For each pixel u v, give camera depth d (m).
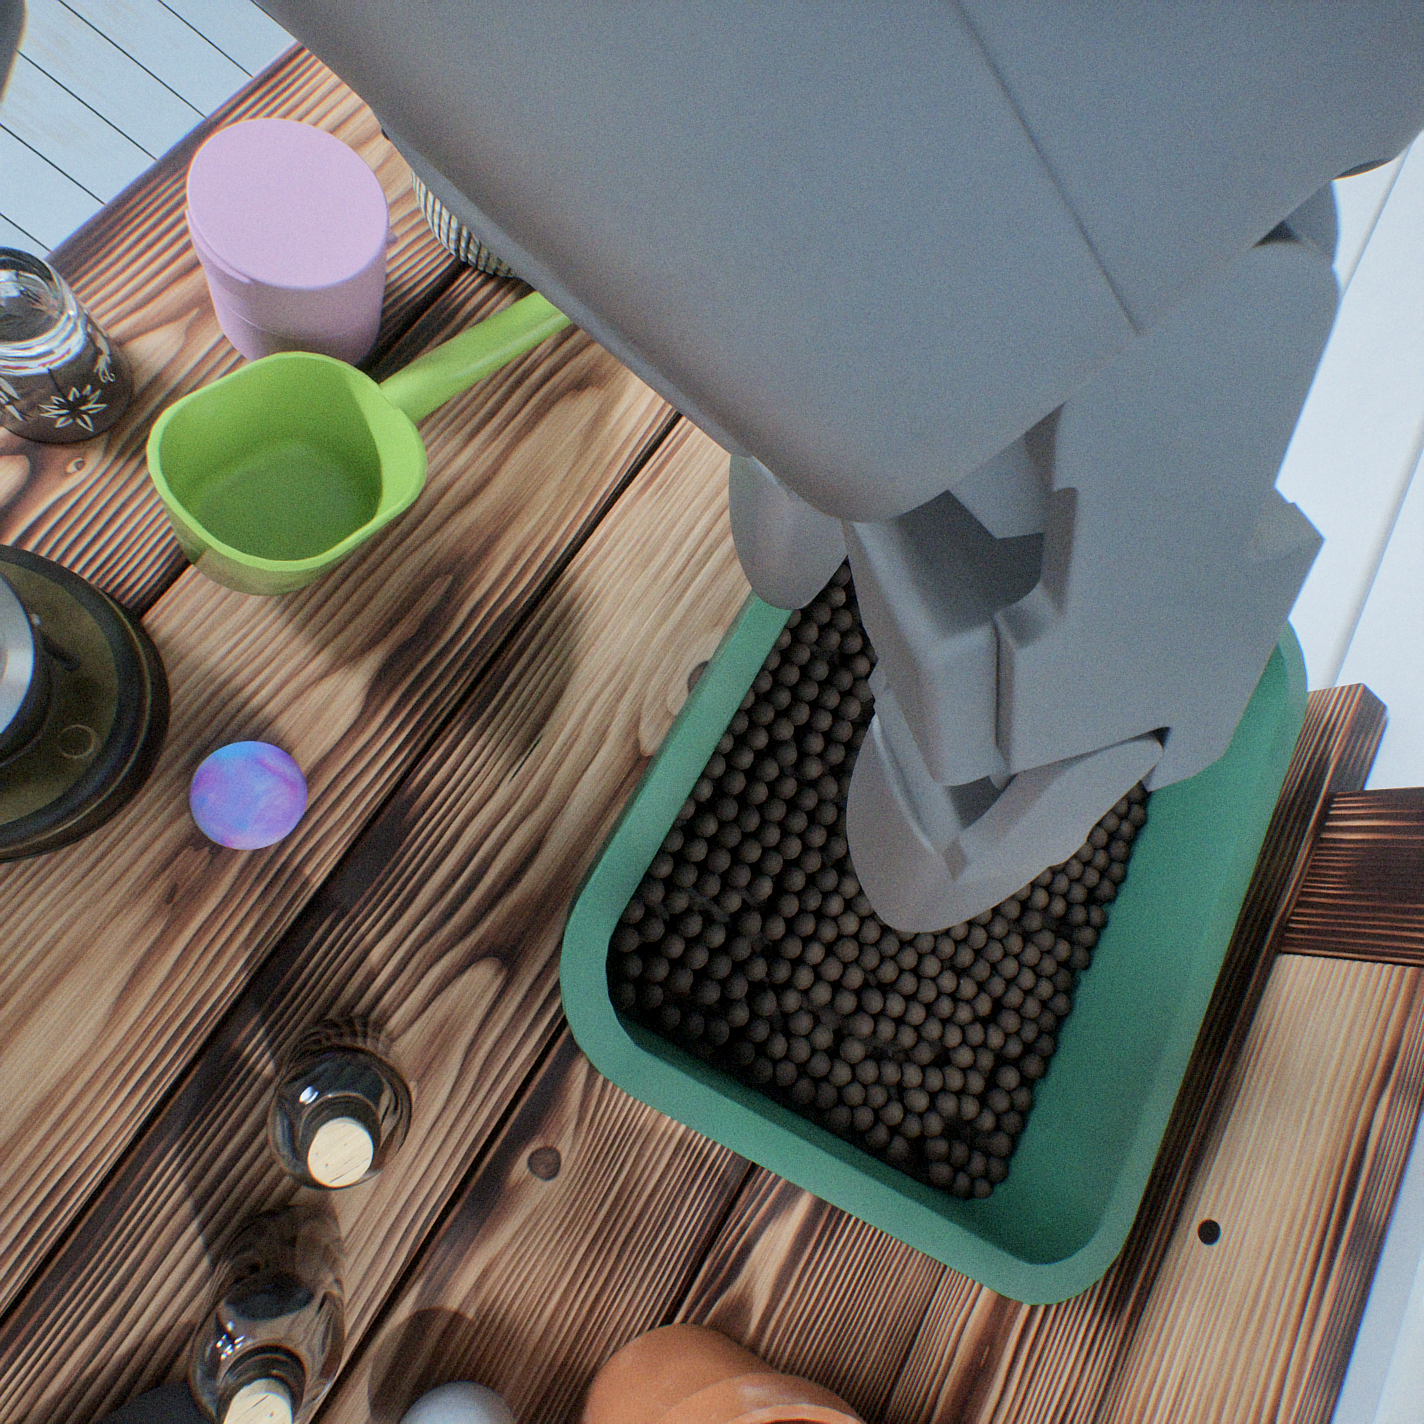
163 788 0.321
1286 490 0.605
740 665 0.285
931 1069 0.337
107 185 1.129
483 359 0.347
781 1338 0.375
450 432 0.374
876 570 0.071
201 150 0.291
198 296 0.345
